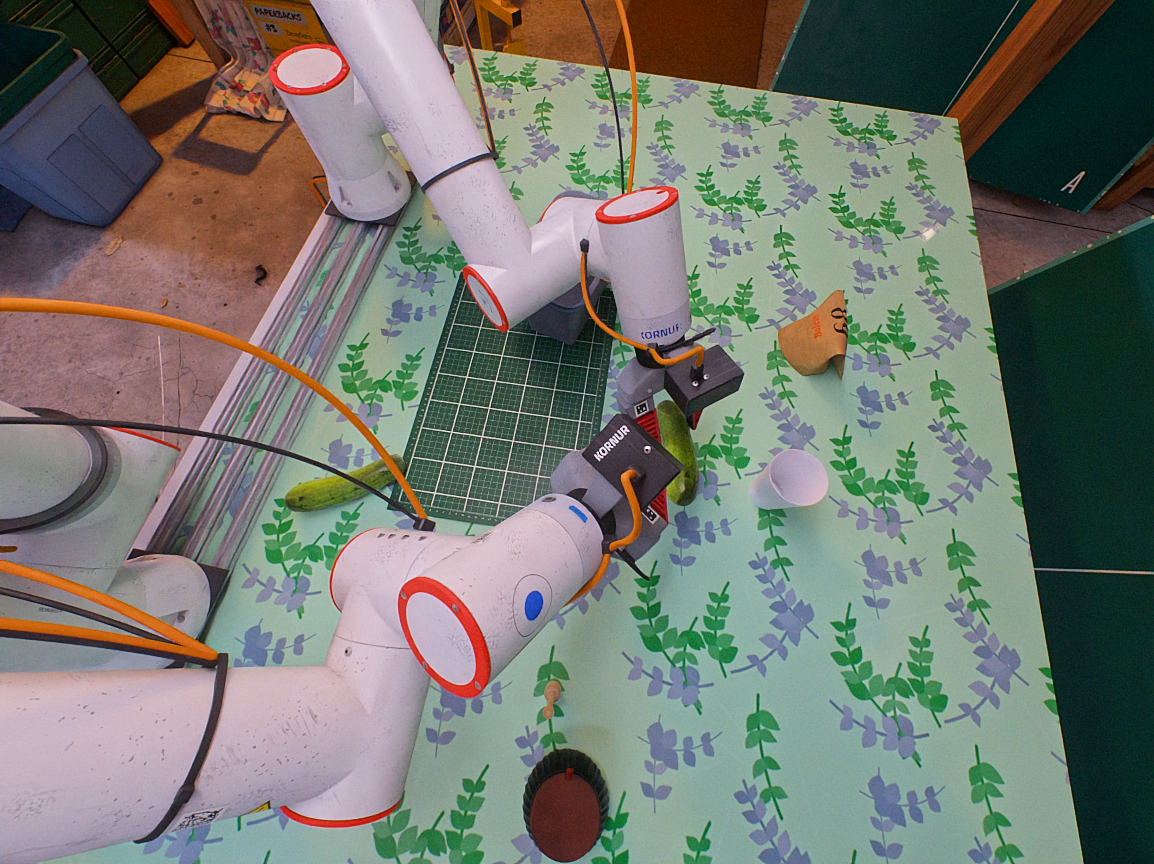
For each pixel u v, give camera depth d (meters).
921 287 0.793
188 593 0.538
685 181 0.885
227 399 0.699
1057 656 0.820
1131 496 0.803
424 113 0.368
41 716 0.188
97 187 1.829
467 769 0.521
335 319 0.729
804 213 0.857
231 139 2.120
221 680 0.242
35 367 1.651
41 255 1.847
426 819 0.503
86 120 1.739
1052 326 1.010
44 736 0.185
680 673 0.561
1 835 0.172
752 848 0.497
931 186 0.888
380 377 0.713
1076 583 0.830
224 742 0.226
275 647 0.567
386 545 0.328
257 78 2.237
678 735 0.536
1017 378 1.040
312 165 2.061
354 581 0.323
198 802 0.218
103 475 0.401
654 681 0.557
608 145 0.921
